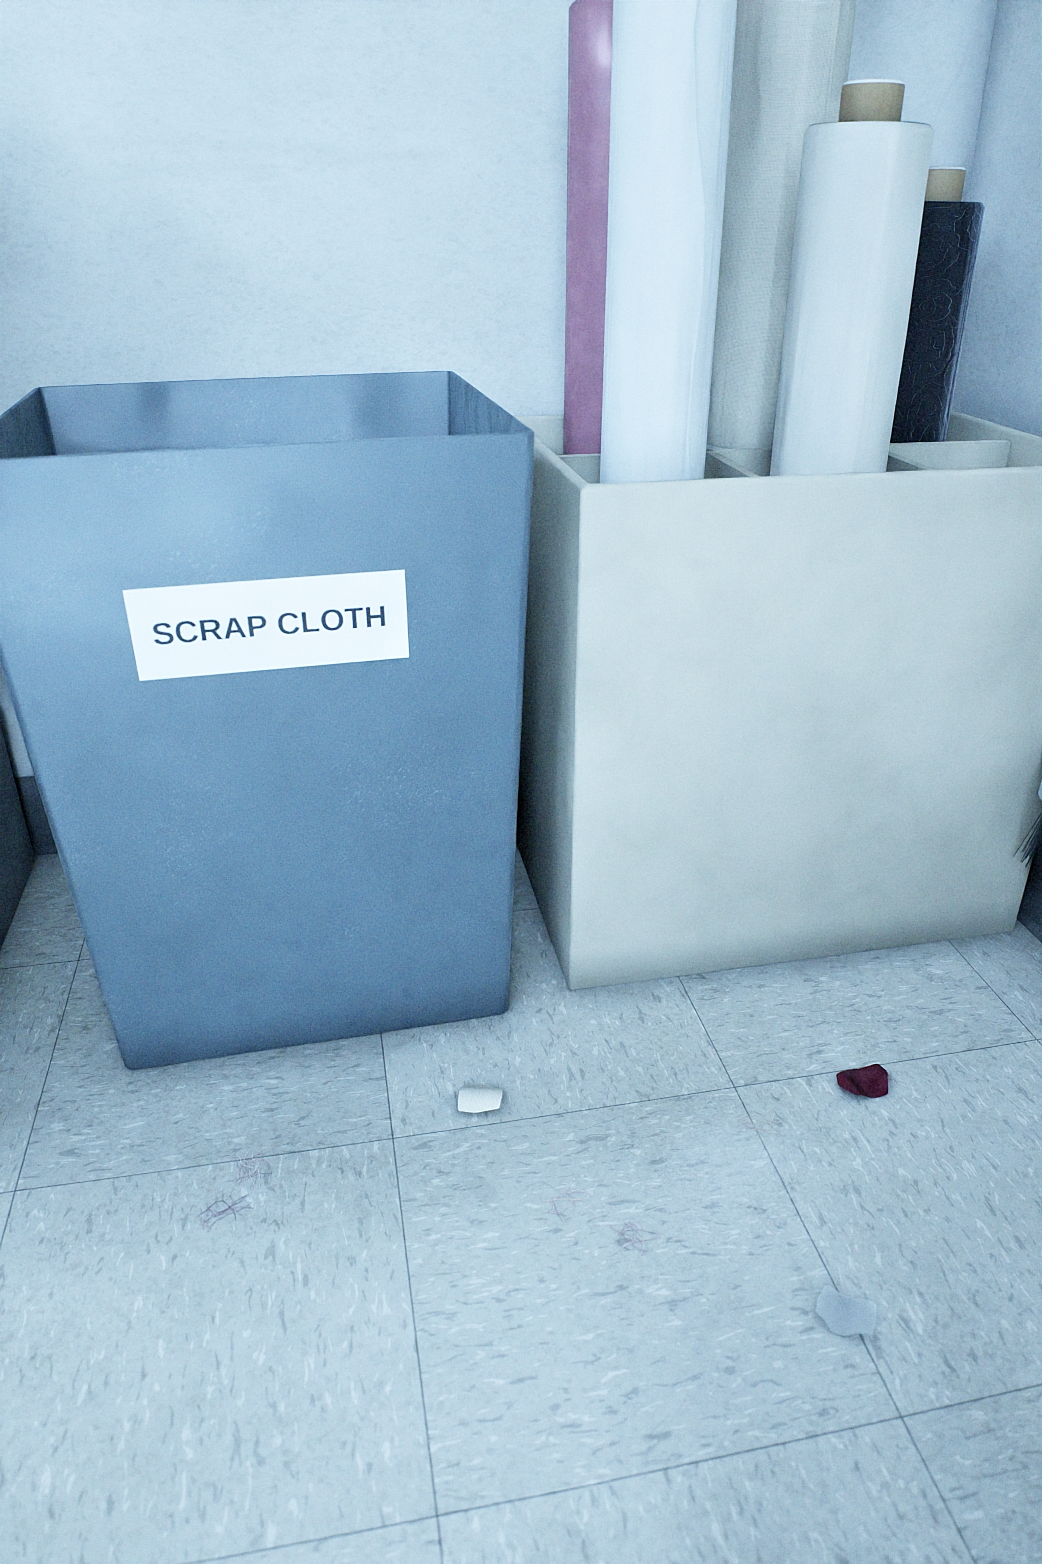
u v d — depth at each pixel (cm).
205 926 89.5
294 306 106.6
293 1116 90.9
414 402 106.1
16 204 97.8
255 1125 89.9
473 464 75.2
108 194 98.9
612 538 84.4
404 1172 85.5
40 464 68.7
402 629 80.2
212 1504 62.8
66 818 81.6
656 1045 98.7
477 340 111.6
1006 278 109.2
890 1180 84.6
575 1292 75.8
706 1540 61.1
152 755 80.7
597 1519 62.2
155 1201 82.8
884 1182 84.4
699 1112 91.2
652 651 89.8
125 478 70.3
